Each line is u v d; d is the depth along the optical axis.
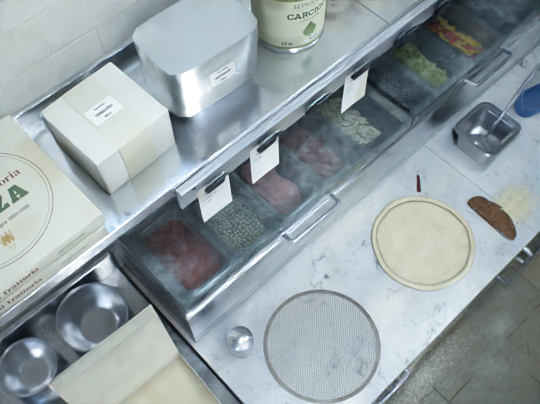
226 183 1.336
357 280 1.916
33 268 1.067
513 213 2.017
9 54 1.147
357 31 1.392
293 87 1.321
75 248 1.116
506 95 2.238
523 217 2.011
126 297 1.896
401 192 2.057
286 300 1.884
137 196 1.202
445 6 1.498
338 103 1.993
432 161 2.112
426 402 2.589
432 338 1.830
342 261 1.945
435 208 2.022
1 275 1.051
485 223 2.002
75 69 1.289
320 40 1.380
